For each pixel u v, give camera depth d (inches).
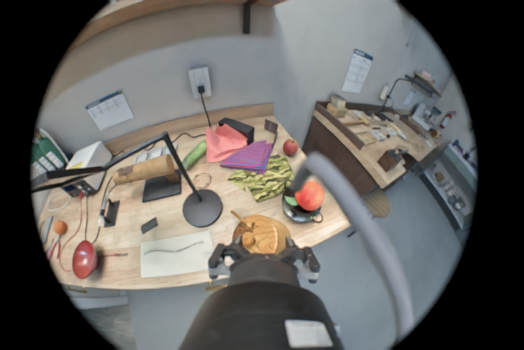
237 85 21.66
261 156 18.93
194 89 18.36
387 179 17.36
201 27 12.68
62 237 8.83
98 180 14.98
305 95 26.99
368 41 17.79
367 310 26.02
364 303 27.94
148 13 8.19
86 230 10.81
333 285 33.99
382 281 31.51
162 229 12.98
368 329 21.31
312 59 20.61
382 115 33.75
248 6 11.62
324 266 38.51
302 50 18.92
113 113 16.09
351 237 44.37
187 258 11.32
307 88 25.68
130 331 18.75
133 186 16.16
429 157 62.95
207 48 15.38
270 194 15.70
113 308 21.92
